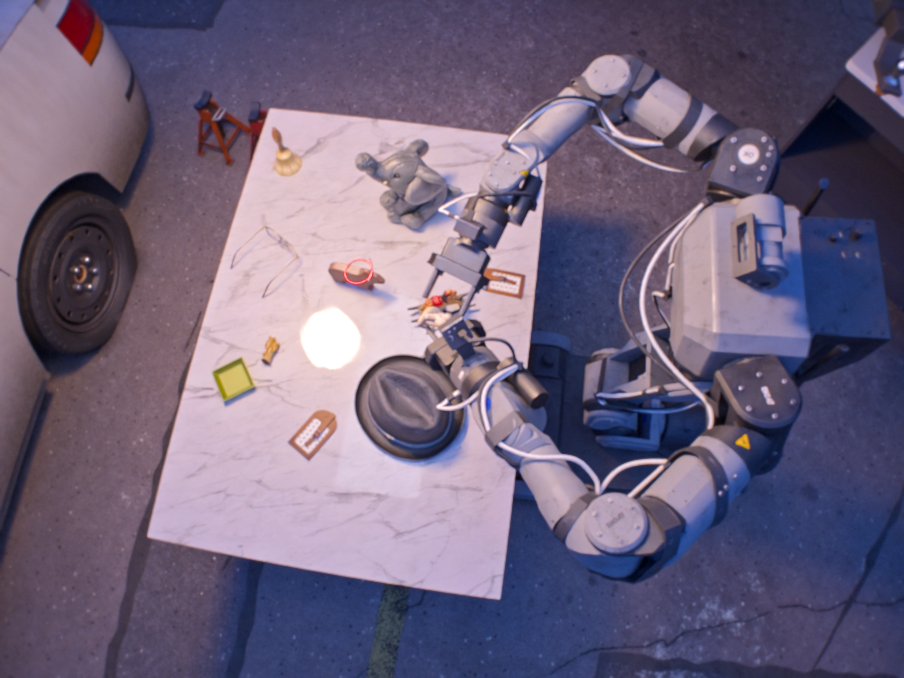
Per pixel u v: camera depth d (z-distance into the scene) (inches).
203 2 108.81
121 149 79.85
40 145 63.05
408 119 99.23
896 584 75.28
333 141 62.84
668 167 40.23
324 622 73.93
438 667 72.35
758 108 101.84
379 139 62.96
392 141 62.89
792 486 80.03
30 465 79.54
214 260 90.29
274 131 55.95
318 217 59.77
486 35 105.90
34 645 71.53
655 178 96.16
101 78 70.96
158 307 87.68
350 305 56.71
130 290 88.43
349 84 101.67
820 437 82.34
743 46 106.94
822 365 30.03
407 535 50.01
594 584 75.83
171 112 99.68
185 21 107.10
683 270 34.44
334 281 57.50
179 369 84.58
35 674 70.28
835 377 85.37
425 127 63.54
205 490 50.92
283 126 63.47
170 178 95.15
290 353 55.10
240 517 50.24
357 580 75.73
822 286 30.52
